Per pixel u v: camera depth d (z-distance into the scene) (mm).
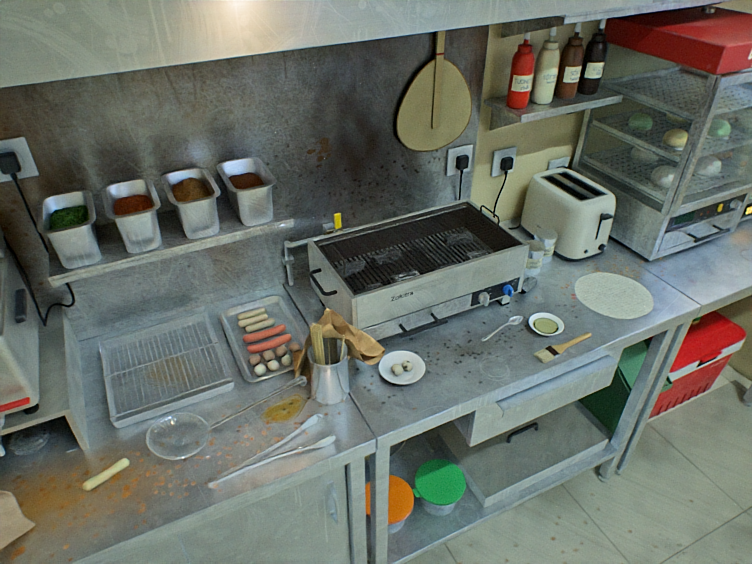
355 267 1447
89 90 1135
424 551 1663
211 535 1203
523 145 1754
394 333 1367
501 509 1749
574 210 1611
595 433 1915
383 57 1379
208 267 1482
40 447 1158
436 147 1584
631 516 1939
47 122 1132
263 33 745
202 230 1231
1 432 1045
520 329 1455
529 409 1423
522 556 1830
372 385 1301
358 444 1169
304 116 1370
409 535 1683
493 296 1462
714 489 2020
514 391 1328
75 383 1228
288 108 1342
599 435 1908
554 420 1961
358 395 1277
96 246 1155
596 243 1680
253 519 1239
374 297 1268
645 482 2045
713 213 1688
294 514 1301
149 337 1436
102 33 665
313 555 1442
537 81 1517
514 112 1498
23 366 1018
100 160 1217
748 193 1716
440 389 1290
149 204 1233
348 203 1571
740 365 2463
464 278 1371
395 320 1339
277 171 1420
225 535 1225
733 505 1969
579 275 1644
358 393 1282
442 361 1363
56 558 980
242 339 1428
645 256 1686
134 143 1229
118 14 661
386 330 1344
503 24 1474
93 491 1084
